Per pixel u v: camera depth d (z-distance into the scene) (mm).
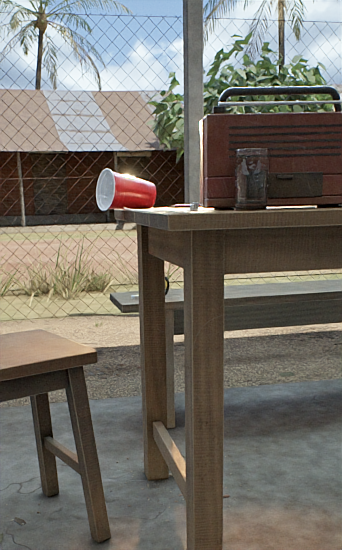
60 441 1960
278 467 1734
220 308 1061
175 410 2218
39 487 1650
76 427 1311
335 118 1050
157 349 1582
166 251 1300
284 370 2699
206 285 1045
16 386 1220
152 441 1645
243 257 1064
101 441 1952
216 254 1035
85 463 1324
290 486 1620
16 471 1751
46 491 1589
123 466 1766
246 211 981
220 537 1178
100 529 1367
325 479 1654
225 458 1802
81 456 1329
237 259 1063
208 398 1099
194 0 3399
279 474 1691
